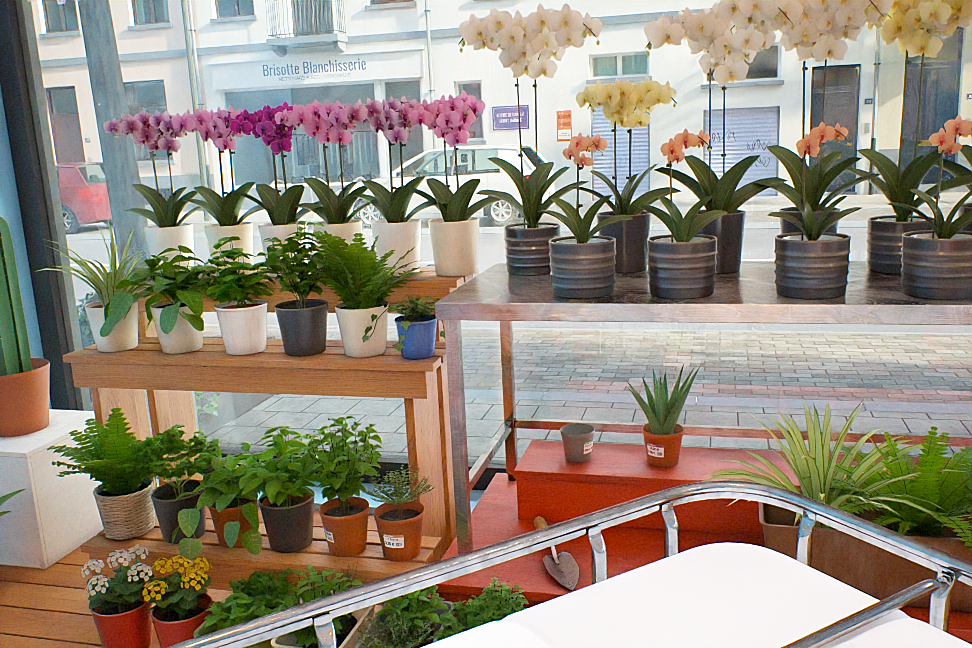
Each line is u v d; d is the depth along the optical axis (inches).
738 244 83.35
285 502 85.28
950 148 68.00
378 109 90.30
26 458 95.72
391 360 84.47
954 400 214.15
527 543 49.54
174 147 99.42
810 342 274.79
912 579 70.53
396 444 201.80
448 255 91.39
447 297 78.66
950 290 67.47
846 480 75.91
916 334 278.46
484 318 75.71
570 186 87.03
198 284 90.21
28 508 97.20
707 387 233.62
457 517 81.26
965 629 68.06
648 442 88.27
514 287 82.03
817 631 40.75
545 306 74.12
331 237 81.95
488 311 75.48
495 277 88.04
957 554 68.89
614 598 45.44
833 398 219.91
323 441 84.30
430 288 90.82
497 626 43.79
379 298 87.50
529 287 81.66
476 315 75.83
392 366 83.67
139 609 79.78
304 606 43.34
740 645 40.83
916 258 68.42
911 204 80.57
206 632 76.46
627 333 297.87
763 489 54.83
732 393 227.80
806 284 70.06
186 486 90.33
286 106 94.16
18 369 101.85
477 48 81.52
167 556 85.44
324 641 43.39
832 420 204.00
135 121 95.69
